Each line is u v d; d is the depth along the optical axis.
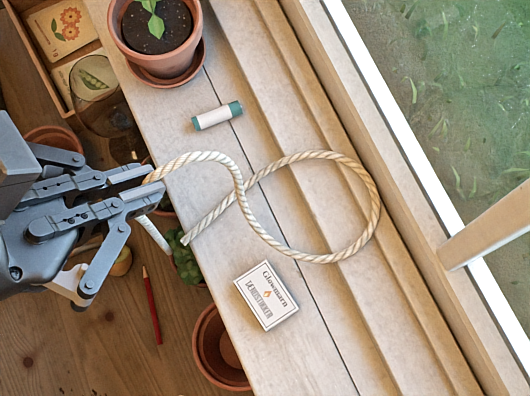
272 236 0.650
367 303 0.612
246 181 0.654
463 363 0.587
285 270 0.641
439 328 0.595
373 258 0.623
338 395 0.612
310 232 0.650
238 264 0.644
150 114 0.684
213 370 0.820
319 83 0.656
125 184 0.480
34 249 0.415
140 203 0.473
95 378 0.900
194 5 0.628
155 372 0.901
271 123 0.658
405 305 0.611
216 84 0.691
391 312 0.610
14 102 1.003
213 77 0.693
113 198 0.460
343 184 0.641
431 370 0.597
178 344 0.909
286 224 0.653
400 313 0.610
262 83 0.669
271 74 0.671
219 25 0.694
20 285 0.406
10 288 0.401
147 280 0.926
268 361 0.621
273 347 0.624
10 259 0.405
